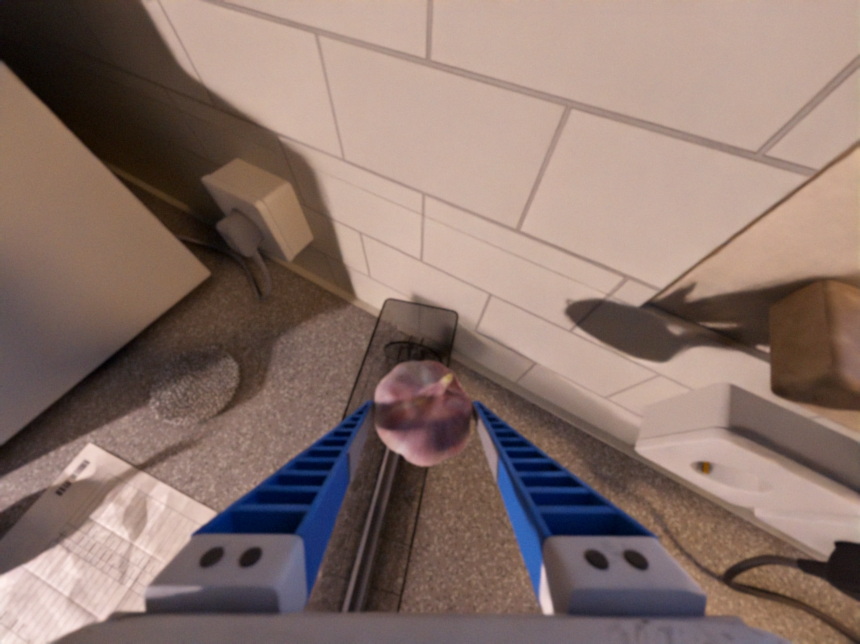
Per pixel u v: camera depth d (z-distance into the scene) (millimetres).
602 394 289
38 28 316
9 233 250
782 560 228
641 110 117
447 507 306
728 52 95
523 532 82
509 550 289
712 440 183
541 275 211
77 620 257
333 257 370
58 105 471
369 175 225
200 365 358
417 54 144
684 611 56
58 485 307
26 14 307
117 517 294
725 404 190
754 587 280
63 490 304
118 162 538
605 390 281
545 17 111
